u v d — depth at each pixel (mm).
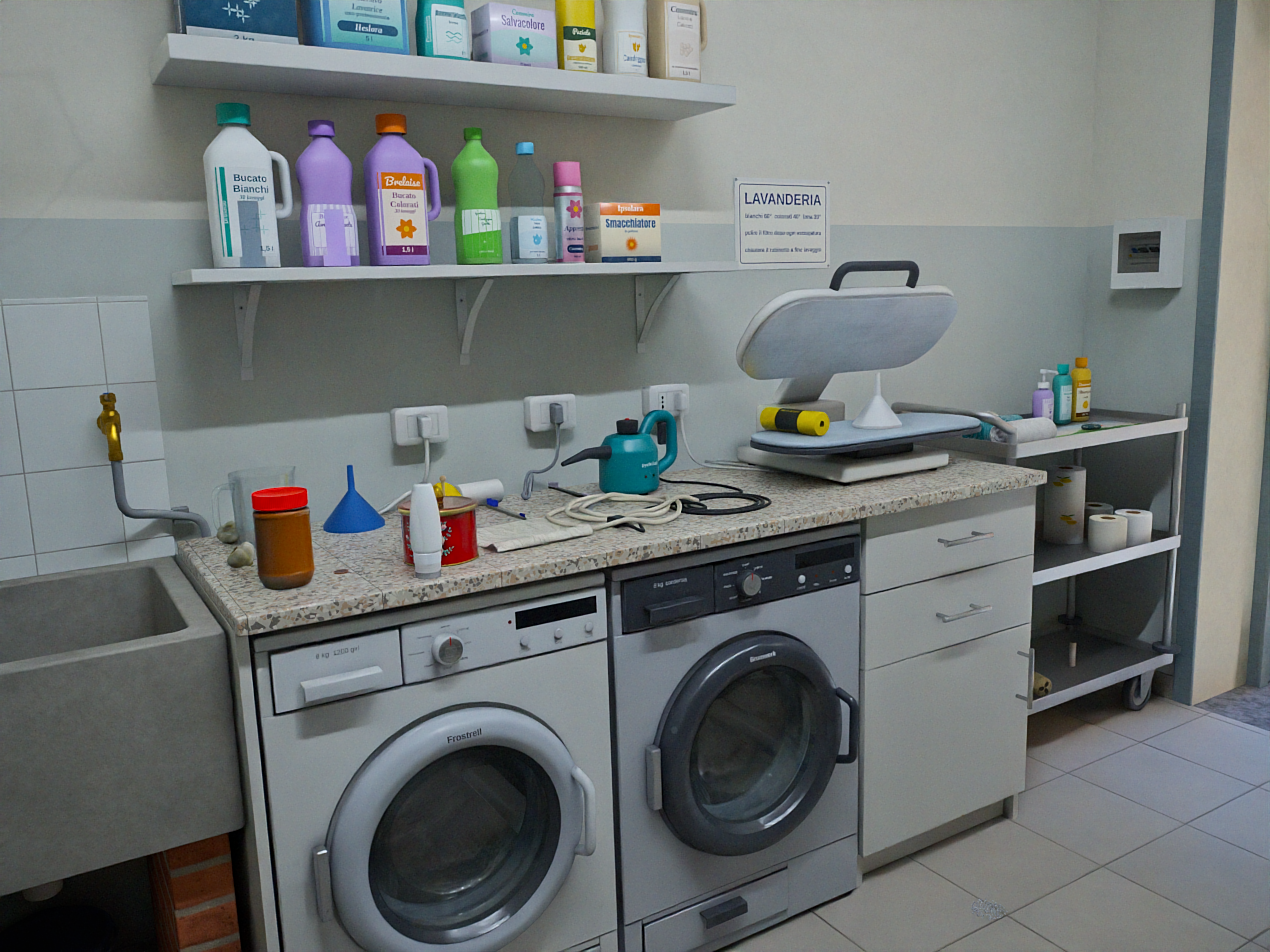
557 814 1797
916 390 3023
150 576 1931
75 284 1858
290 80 1879
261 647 1523
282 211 1906
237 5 1786
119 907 2038
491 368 2306
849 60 2730
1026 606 2468
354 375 2146
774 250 2678
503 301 2300
